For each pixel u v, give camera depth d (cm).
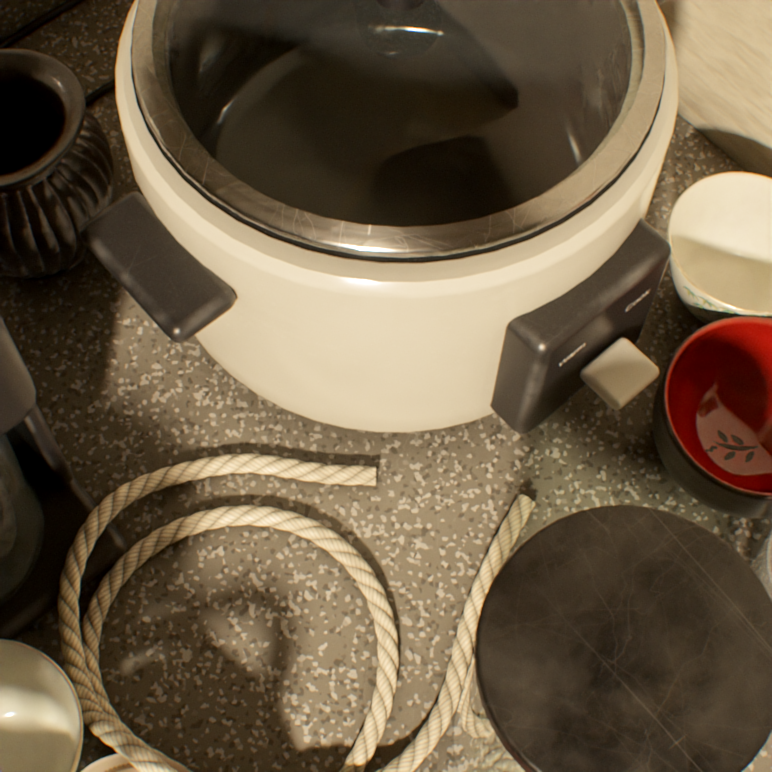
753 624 41.8
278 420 61.5
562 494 59.9
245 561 58.3
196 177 48.1
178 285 50.7
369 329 50.1
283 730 54.8
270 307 50.7
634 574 42.5
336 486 60.0
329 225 46.9
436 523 59.2
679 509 59.6
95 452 60.6
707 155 69.0
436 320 49.5
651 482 60.2
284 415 61.6
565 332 50.8
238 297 51.5
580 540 43.1
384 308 48.5
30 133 65.3
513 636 41.6
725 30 63.0
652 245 52.6
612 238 50.7
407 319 49.3
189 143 48.5
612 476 60.3
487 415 61.7
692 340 57.5
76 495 57.8
